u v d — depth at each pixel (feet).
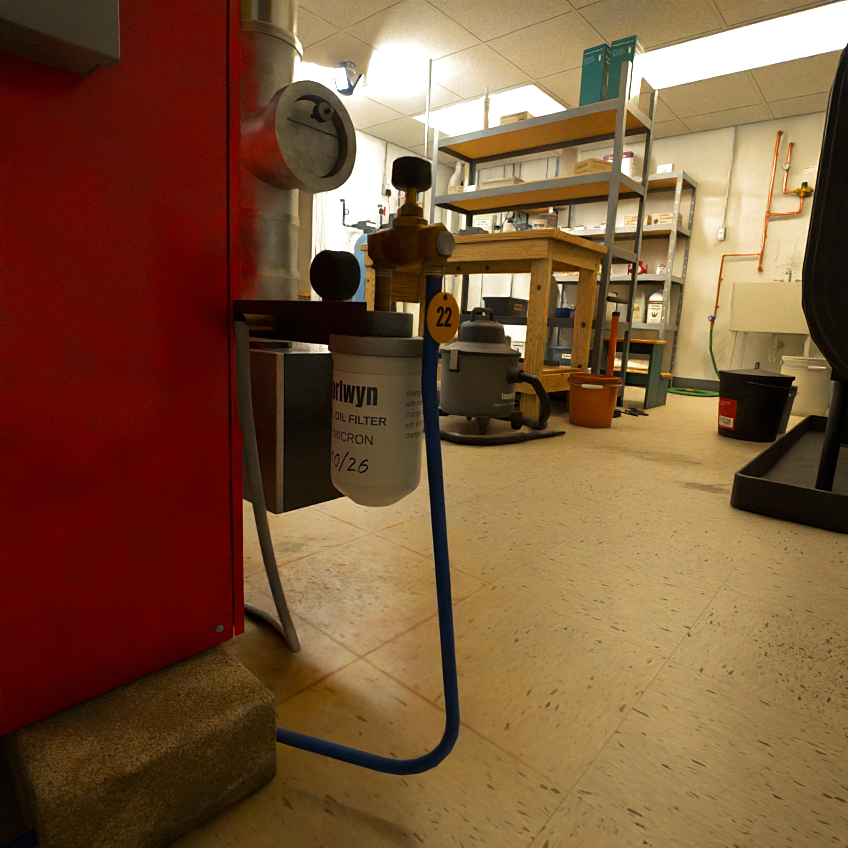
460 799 1.661
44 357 1.351
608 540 3.833
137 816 1.371
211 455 1.740
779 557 3.671
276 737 1.716
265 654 2.331
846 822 1.627
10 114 1.221
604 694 2.186
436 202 11.801
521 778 1.752
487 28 10.098
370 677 2.221
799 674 2.371
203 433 1.708
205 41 1.520
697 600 3.013
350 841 1.504
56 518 1.428
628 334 10.604
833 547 3.899
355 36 10.635
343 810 1.602
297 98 2.083
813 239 4.423
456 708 1.512
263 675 2.193
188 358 1.633
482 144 11.639
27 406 1.340
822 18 9.042
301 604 2.762
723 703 2.161
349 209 16.238
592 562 3.451
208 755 1.500
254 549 3.382
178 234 1.552
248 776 1.614
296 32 2.369
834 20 9.071
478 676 2.264
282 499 2.341
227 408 1.757
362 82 12.722
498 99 13.252
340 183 2.300
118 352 1.481
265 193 2.348
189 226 1.572
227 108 1.671
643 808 1.657
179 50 1.472
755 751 1.909
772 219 13.706
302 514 4.031
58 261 1.341
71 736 1.433
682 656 2.473
